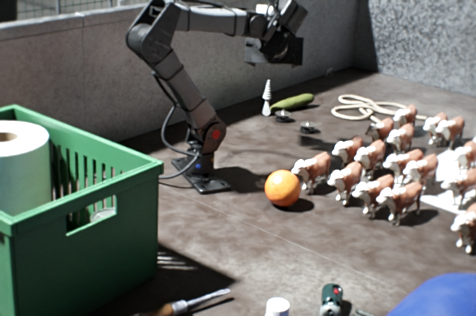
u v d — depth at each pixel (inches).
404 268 52.54
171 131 75.85
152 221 47.77
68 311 43.71
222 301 47.33
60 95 65.01
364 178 67.28
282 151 72.38
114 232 45.03
